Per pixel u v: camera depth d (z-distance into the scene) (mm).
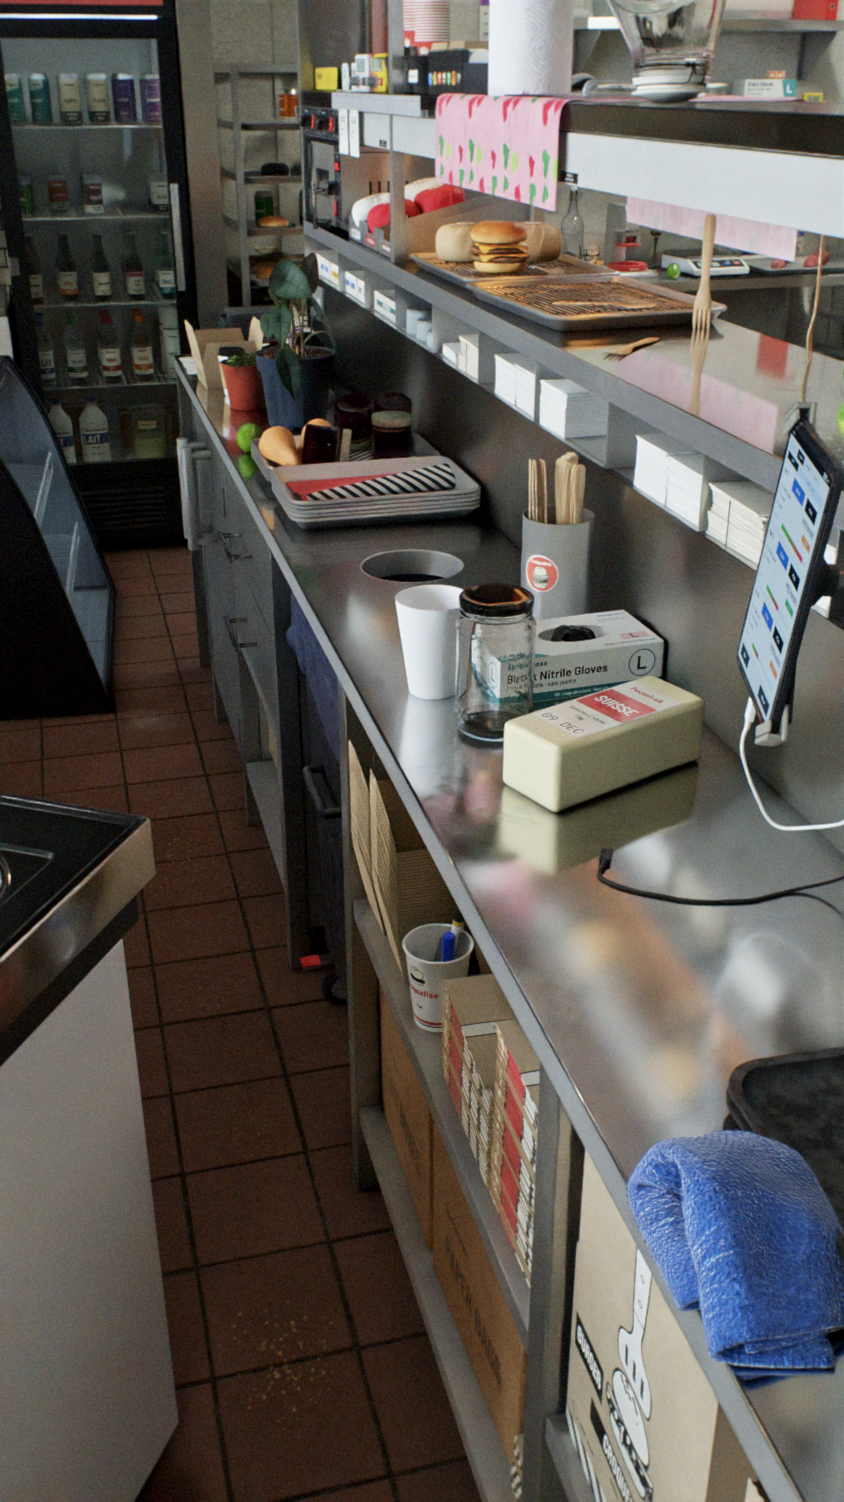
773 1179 869
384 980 1769
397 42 2613
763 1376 794
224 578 3134
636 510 1718
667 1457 975
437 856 1366
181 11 4345
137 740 3655
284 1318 1952
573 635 1684
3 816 1423
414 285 2630
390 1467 1747
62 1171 1376
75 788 3407
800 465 1113
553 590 1781
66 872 1323
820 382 1699
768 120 1307
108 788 3408
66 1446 1467
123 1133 1493
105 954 1399
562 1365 1216
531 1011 1108
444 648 1619
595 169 1737
